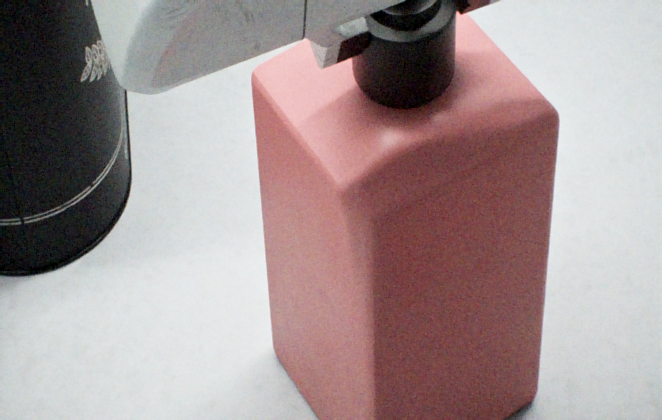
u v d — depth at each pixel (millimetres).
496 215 503
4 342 613
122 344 610
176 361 604
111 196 640
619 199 646
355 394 533
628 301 613
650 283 618
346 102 496
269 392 592
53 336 614
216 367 601
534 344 560
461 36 516
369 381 517
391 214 472
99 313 620
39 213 615
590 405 583
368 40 476
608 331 604
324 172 486
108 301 624
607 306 611
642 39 705
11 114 581
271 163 525
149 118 687
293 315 563
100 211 636
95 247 642
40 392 597
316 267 522
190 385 596
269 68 513
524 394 575
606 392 586
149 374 600
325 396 563
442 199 481
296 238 530
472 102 494
